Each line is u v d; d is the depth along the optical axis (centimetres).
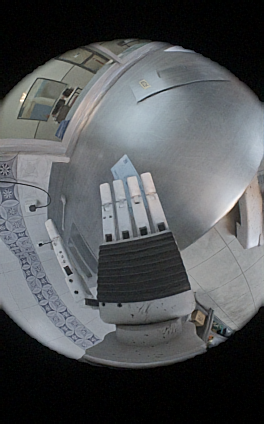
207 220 16.1
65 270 8.3
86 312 61.3
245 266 50.4
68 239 60.3
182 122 15.5
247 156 8.9
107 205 13.6
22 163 26.4
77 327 38.7
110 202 13.7
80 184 40.1
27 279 48.1
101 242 36.0
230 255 66.9
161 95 15.8
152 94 17.0
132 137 23.2
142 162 22.7
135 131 22.4
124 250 8.6
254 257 43.7
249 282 38.0
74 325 39.3
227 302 52.0
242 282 46.8
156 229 10.7
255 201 31.9
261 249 38.0
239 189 11.5
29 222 50.1
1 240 29.9
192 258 95.4
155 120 18.8
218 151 12.8
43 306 37.7
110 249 9.1
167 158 19.3
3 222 29.1
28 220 48.5
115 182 13.7
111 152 27.9
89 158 34.7
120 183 13.6
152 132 20.0
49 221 11.2
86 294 6.3
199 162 15.6
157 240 8.8
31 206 41.4
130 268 7.3
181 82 10.7
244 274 48.4
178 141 17.2
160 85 14.3
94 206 35.4
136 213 12.0
